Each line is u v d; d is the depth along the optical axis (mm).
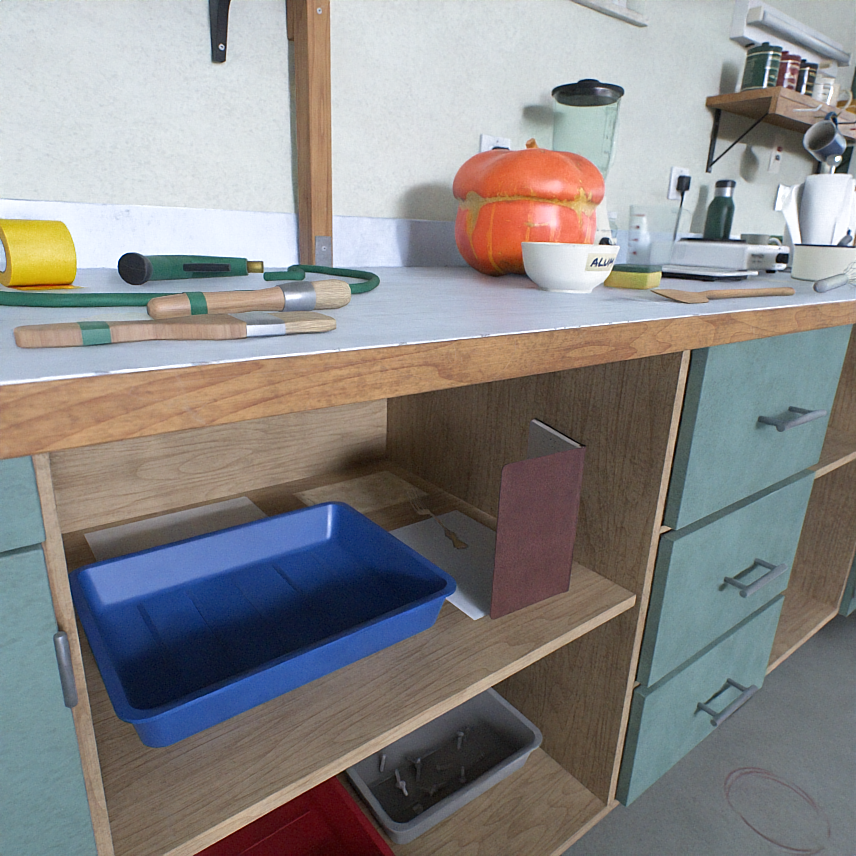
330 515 952
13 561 331
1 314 458
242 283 758
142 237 909
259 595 809
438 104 1179
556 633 762
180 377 321
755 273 1184
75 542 929
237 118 963
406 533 996
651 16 1475
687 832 1056
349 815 877
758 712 1332
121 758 562
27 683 352
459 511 1083
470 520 1050
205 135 941
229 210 976
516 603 800
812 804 1118
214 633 729
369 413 1256
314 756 572
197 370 325
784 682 1426
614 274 911
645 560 831
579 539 919
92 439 303
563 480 783
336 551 926
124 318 462
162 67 883
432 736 1077
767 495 976
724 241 1480
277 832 897
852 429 1420
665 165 1662
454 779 995
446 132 1207
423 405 1176
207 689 566
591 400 859
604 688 927
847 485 1447
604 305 676
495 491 1051
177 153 924
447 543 970
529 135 1339
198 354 348
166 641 714
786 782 1162
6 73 780
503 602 785
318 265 1031
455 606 809
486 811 947
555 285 801
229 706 598
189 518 1016
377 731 604
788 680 1433
